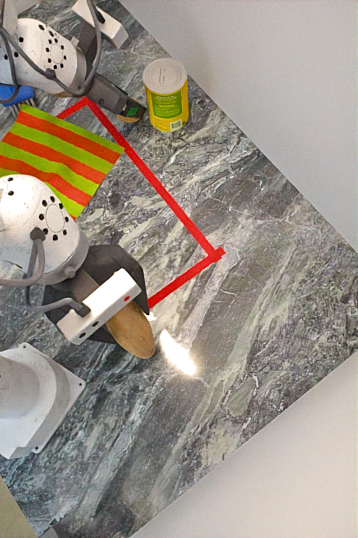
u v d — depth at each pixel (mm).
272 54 630
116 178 820
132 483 672
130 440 689
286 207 793
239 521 278
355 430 275
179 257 772
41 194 424
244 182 809
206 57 783
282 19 571
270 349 722
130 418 699
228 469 540
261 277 757
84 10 649
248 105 765
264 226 784
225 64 746
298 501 229
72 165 828
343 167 653
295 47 583
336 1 486
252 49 661
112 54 900
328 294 745
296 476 277
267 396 702
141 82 878
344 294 745
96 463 681
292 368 713
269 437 534
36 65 544
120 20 924
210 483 543
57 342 736
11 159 834
